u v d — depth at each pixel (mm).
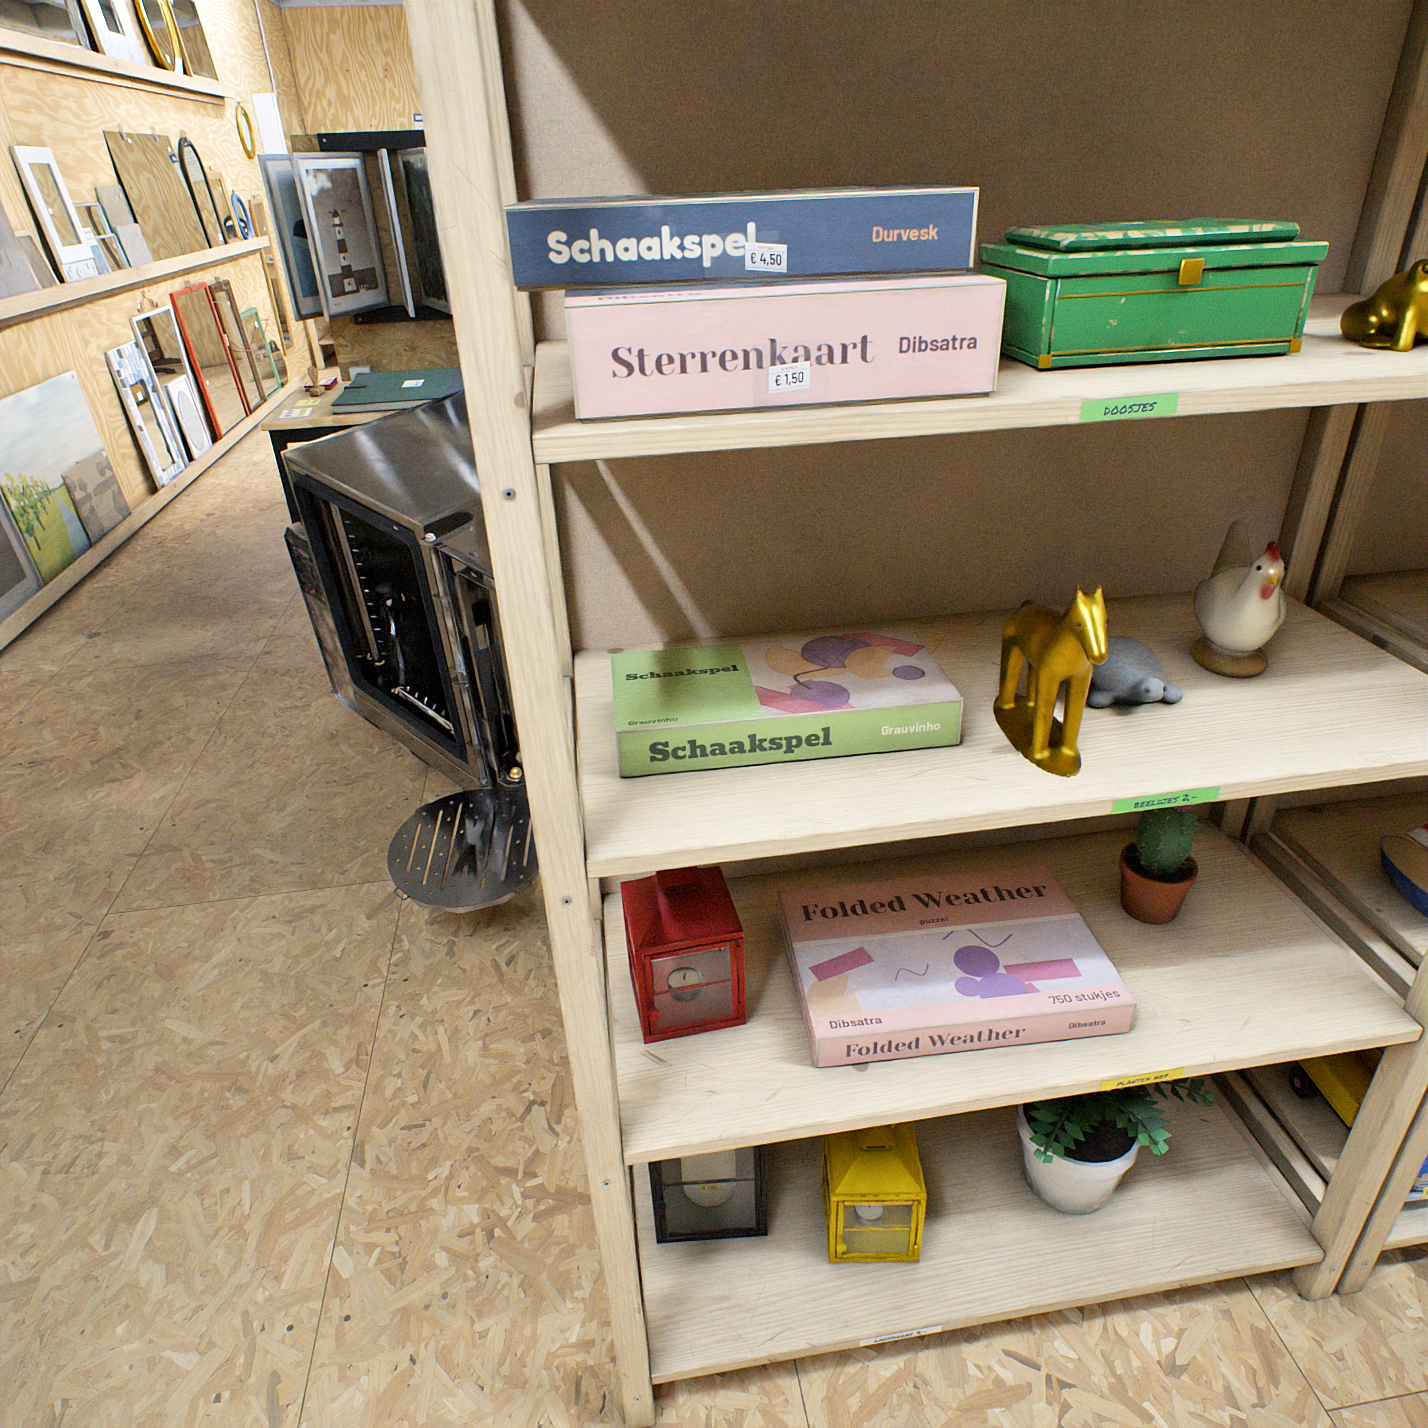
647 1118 947
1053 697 818
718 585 1067
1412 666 1037
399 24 7812
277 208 2899
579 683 1006
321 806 2299
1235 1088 1428
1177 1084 1135
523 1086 1577
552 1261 1323
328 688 2829
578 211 618
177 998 1774
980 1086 966
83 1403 1189
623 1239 971
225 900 2011
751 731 838
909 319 607
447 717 2320
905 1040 984
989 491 1063
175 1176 1456
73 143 4061
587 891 761
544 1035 1668
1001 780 824
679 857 760
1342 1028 1013
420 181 2982
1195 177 941
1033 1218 1246
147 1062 1647
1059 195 930
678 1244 1233
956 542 1086
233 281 5881
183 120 5339
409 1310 1272
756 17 827
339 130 8085
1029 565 1113
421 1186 1428
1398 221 964
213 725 2661
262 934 1917
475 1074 1601
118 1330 1263
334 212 3007
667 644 1080
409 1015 1719
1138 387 650
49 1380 1213
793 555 1064
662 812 801
